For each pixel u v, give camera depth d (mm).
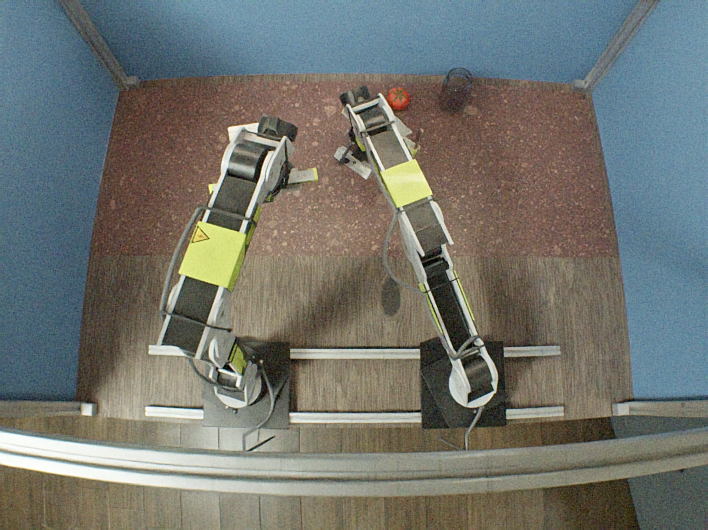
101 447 354
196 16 1030
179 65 1203
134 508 1661
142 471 353
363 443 1757
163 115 1224
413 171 878
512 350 1068
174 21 1039
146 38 1087
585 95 1274
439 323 903
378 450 1751
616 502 1703
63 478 1674
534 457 361
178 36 1092
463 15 1045
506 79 1277
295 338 1085
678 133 893
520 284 1129
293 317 1097
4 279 789
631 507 1697
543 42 1120
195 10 1010
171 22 1041
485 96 1259
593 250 1154
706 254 818
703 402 767
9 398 783
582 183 1201
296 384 1059
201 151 1198
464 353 883
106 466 356
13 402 757
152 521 1651
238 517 1671
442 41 1137
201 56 1174
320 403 1049
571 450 363
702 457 360
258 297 1107
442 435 1770
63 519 1630
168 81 1254
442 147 1215
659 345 970
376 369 1071
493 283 1128
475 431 1776
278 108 1234
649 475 1570
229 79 1257
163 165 1187
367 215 1163
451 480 357
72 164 1030
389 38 1130
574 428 1782
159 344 591
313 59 1207
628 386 1069
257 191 653
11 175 803
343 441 1757
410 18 1060
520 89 1269
